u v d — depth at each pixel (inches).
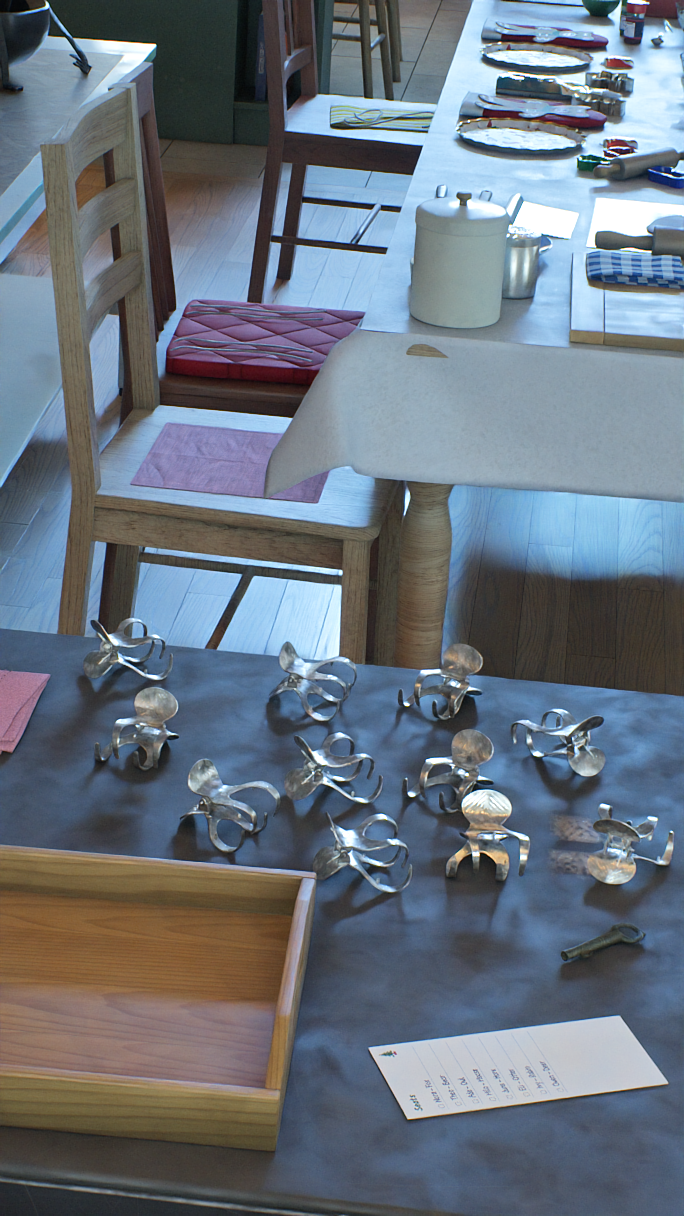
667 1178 67.75
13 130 169.53
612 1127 69.74
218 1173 66.80
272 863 82.05
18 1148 67.29
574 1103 70.68
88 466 138.65
